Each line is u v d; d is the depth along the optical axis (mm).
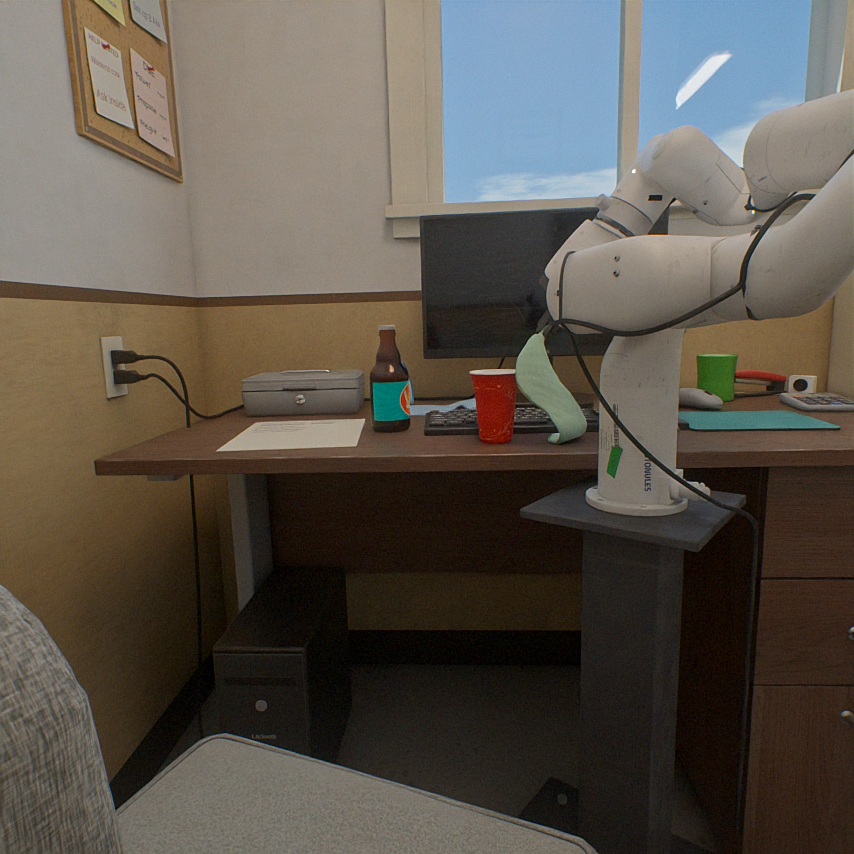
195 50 1488
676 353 750
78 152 1106
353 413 1337
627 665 808
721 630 1066
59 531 1036
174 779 659
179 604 1461
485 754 1362
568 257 727
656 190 857
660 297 604
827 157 582
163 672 1379
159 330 1388
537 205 1465
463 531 1479
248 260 1567
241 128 1512
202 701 1569
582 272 688
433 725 1465
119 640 1208
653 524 729
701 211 824
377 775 1308
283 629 1172
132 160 1285
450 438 1020
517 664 1709
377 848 567
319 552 1510
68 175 1077
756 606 937
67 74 1079
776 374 1430
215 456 931
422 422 1191
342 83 1481
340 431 1113
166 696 1391
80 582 1090
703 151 773
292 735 1129
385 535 1493
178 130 1473
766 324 1518
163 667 1380
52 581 1017
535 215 1325
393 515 1483
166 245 1429
